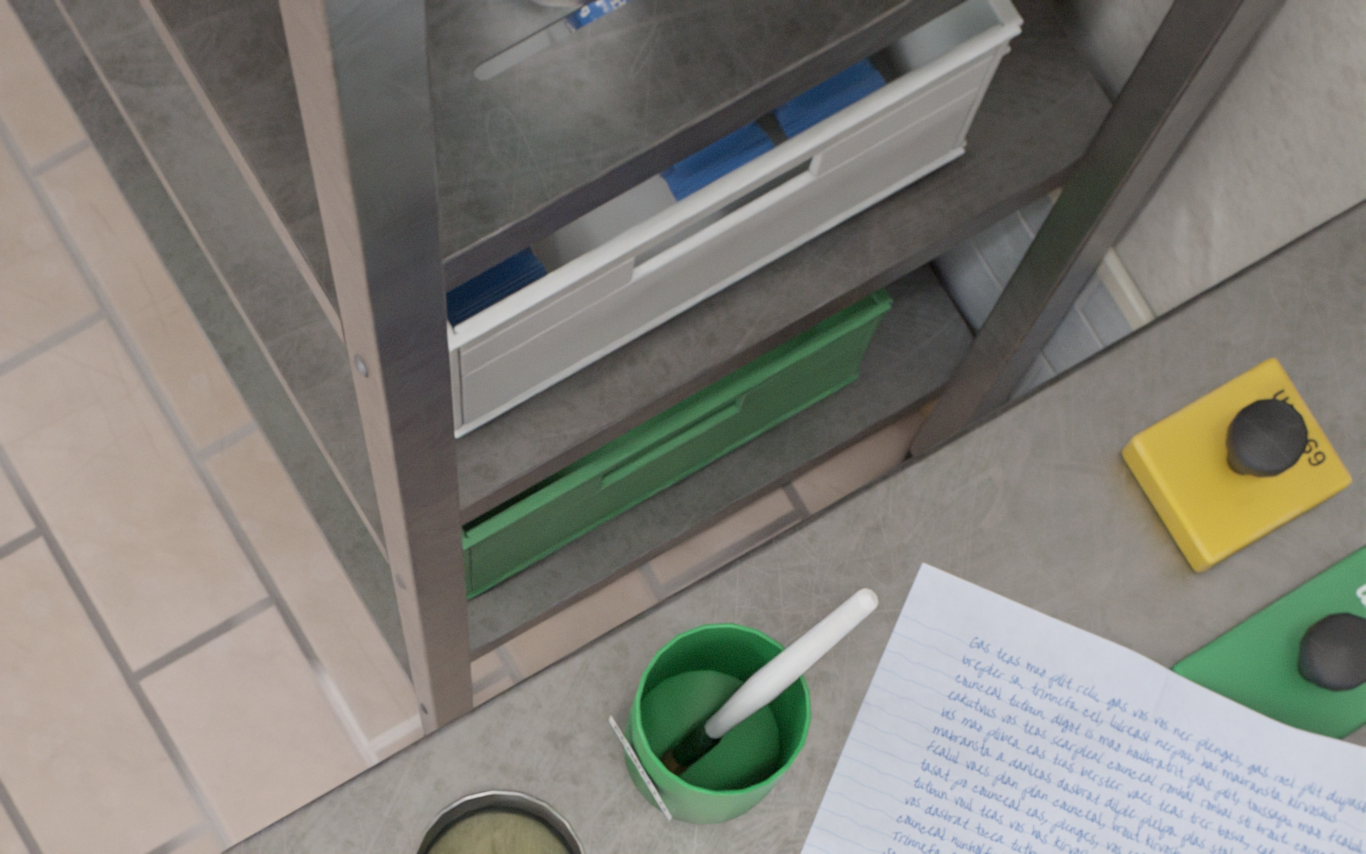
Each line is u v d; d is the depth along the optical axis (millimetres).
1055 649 1045
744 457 1749
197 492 1970
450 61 967
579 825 1037
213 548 1965
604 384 1344
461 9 969
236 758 1948
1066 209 1412
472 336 1172
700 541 1967
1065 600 1048
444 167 963
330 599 1961
